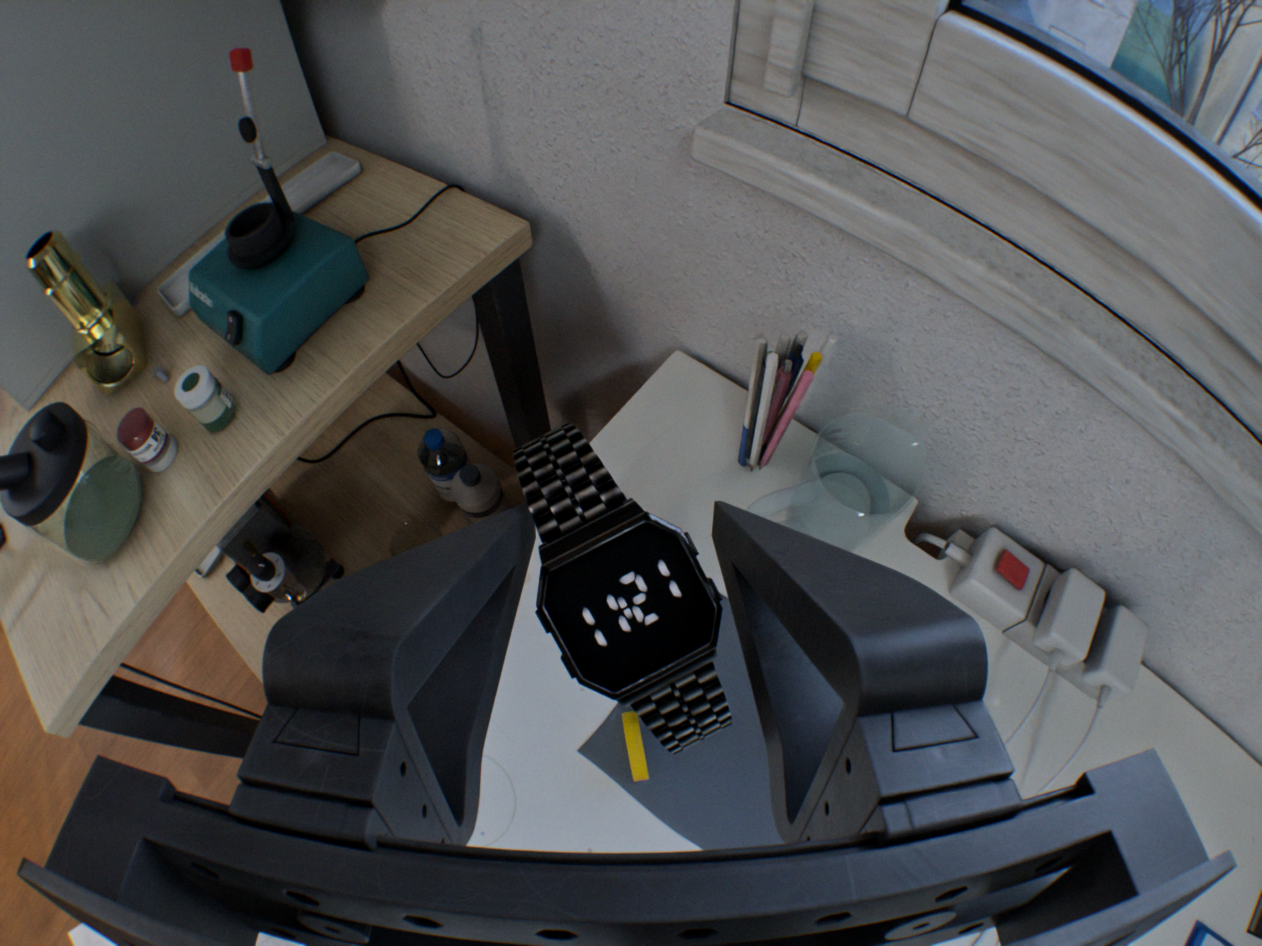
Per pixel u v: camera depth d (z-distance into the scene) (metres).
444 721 0.102
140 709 0.406
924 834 0.057
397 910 0.051
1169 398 0.246
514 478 1.077
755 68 0.317
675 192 0.438
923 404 0.435
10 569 0.356
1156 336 0.261
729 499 0.501
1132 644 0.360
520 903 0.052
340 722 0.069
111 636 0.340
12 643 0.325
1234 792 0.343
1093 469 0.355
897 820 0.058
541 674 0.435
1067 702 0.411
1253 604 0.295
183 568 0.384
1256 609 0.295
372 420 1.128
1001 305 0.288
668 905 0.052
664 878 0.055
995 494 0.445
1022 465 0.404
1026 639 0.424
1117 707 0.404
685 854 0.060
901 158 0.305
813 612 0.085
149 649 1.149
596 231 0.533
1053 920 0.056
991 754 0.063
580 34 0.364
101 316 0.406
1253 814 0.325
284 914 0.065
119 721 0.385
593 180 0.482
